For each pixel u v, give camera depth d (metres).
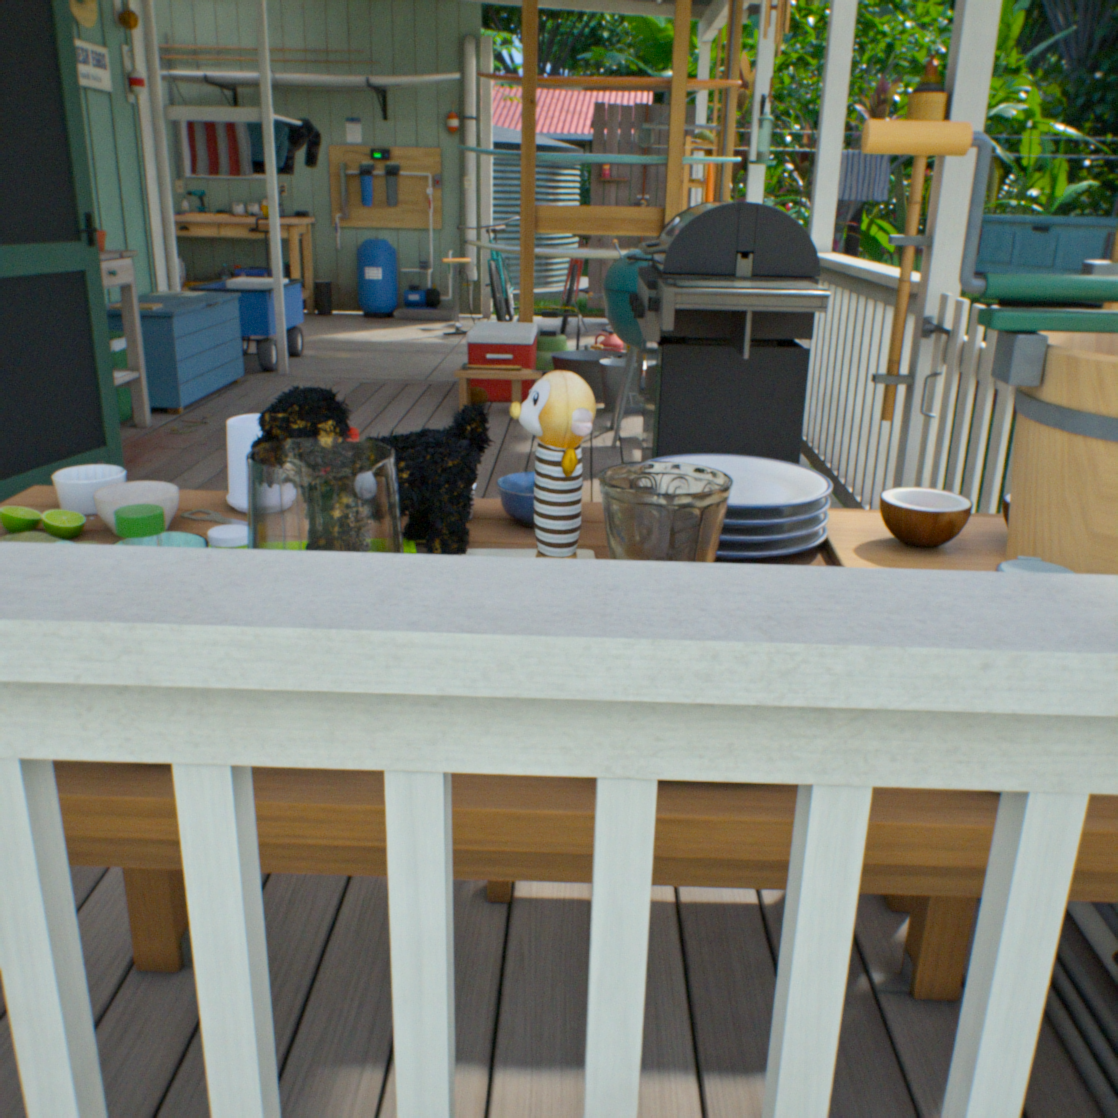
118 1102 1.402
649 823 0.615
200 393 5.865
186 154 9.941
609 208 6.545
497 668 0.537
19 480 3.629
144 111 6.272
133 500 1.349
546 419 1.100
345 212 9.997
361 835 0.748
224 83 9.226
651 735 0.593
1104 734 0.586
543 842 0.747
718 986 1.637
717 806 0.750
